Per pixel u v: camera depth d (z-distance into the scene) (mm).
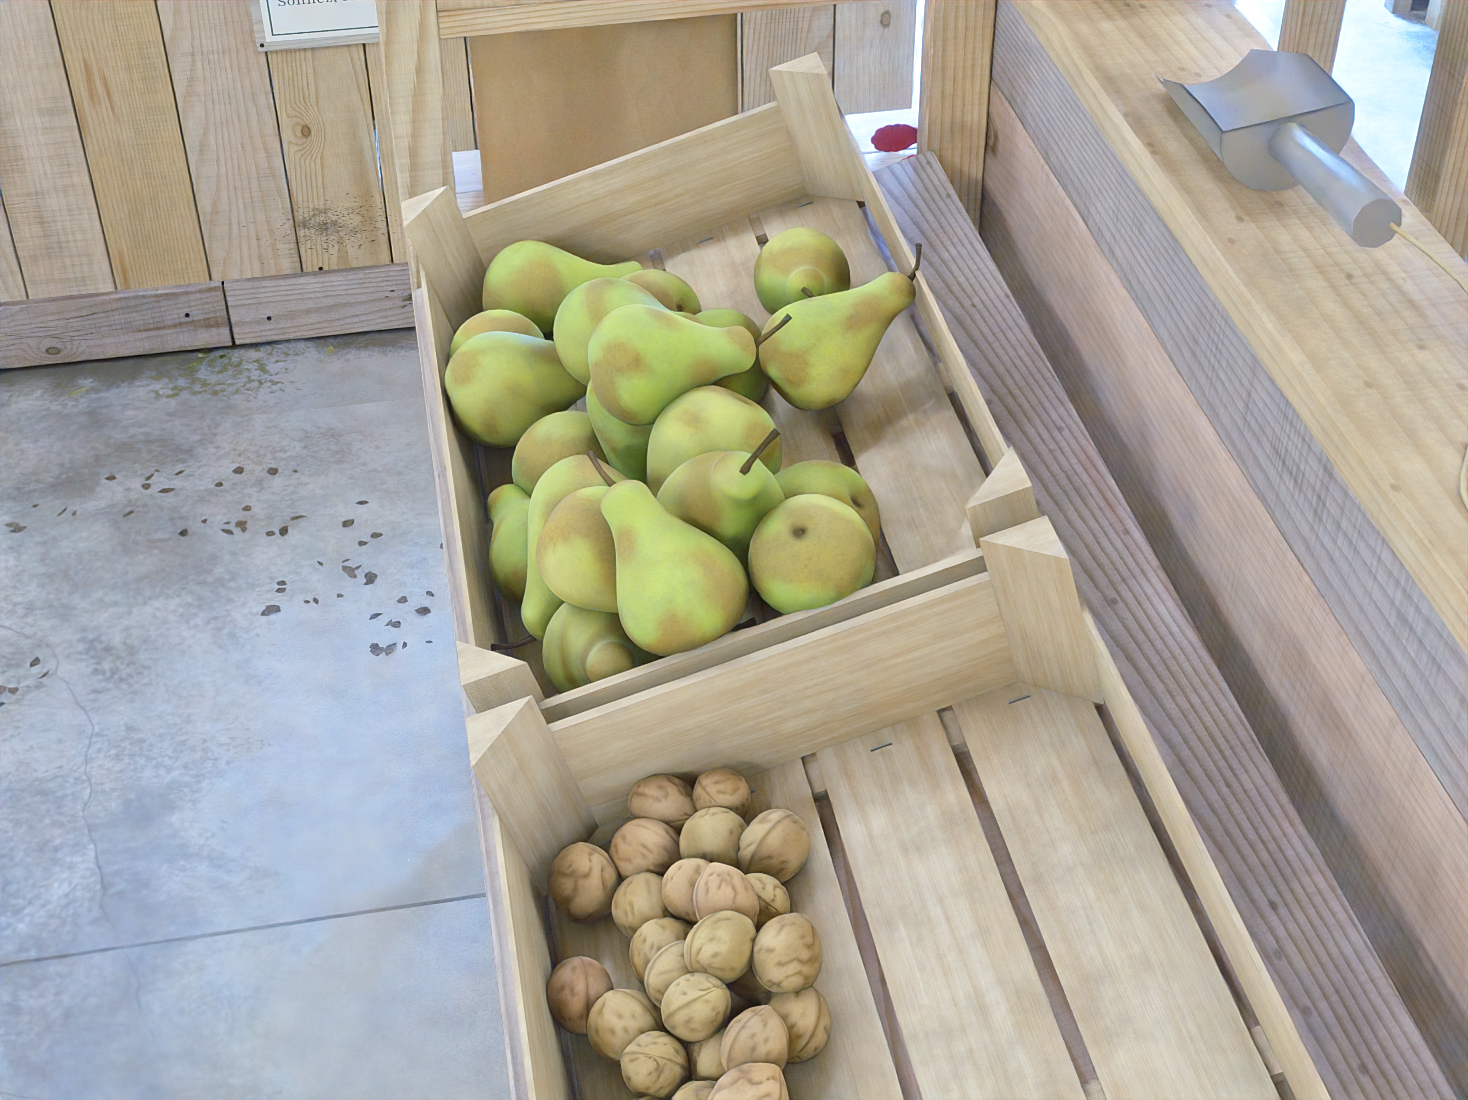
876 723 1051
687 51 1773
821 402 1215
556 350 1252
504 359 1261
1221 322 1082
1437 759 902
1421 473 820
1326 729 1013
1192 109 1006
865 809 1018
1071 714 1024
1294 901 921
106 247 3222
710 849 990
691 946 916
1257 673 1091
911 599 1009
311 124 3147
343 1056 2258
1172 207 996
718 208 1437
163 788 2579
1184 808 880
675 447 1115
